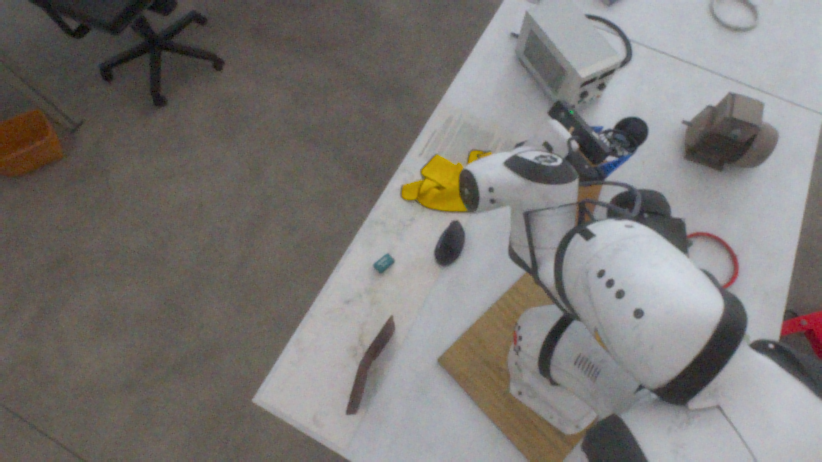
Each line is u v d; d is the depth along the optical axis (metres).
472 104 1.251
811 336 1.667
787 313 1.769
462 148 1.193
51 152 1.928
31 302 1.742
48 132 2.016
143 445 1.561
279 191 1.961
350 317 1.008
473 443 0.917
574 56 1.121
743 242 1.110
